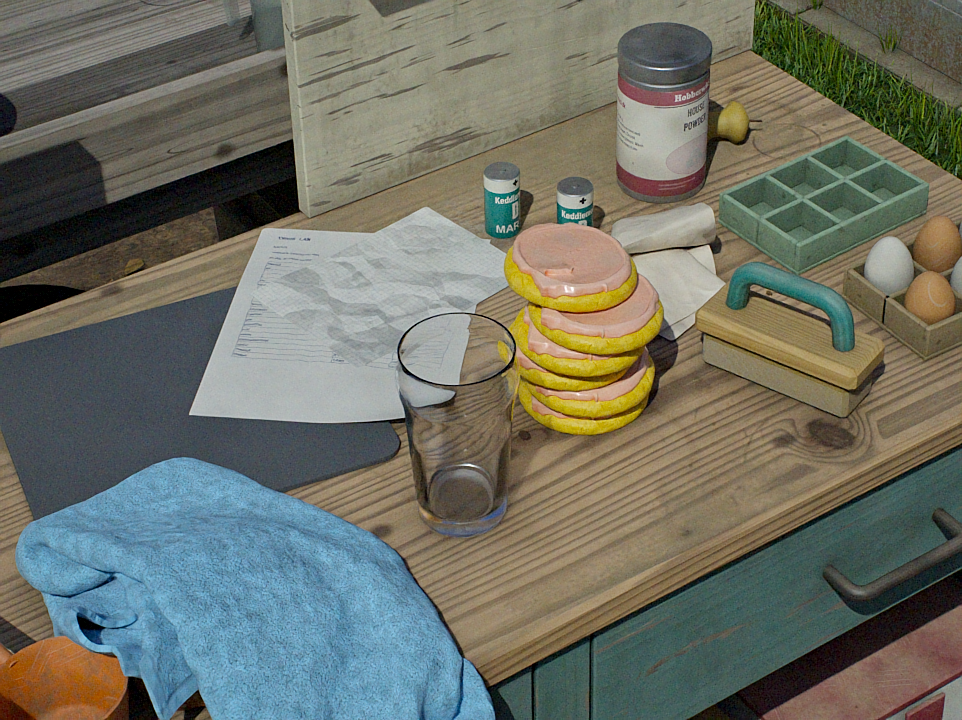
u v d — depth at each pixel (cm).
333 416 165.1
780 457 160.4
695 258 177.7
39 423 165.6
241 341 173.7
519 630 145.8
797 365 163.4
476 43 191.7
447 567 151.3
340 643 140.7
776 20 406.8
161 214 206.0
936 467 167.2
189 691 137.0
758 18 396.6
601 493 157.5
